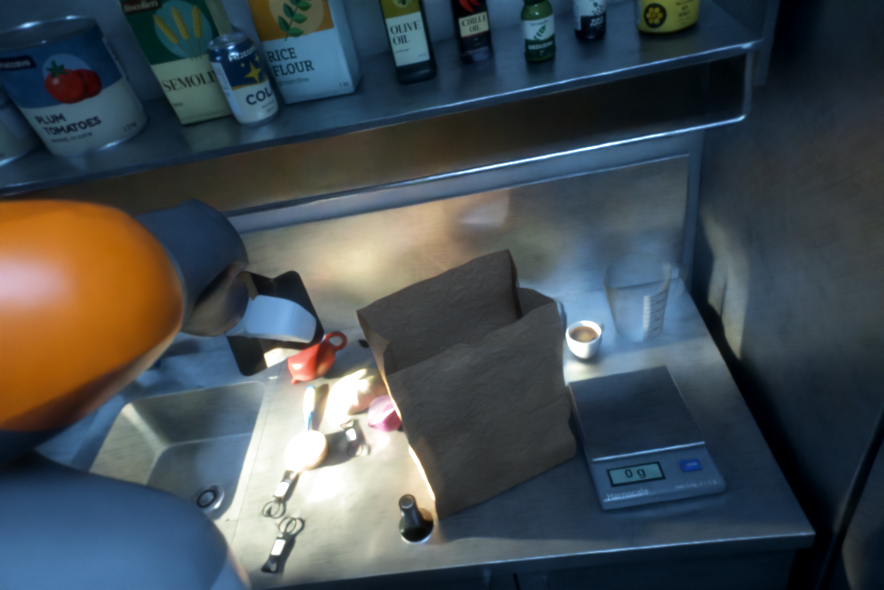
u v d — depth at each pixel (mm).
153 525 359
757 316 1024
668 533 924
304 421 1238
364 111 860
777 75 832
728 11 859
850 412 784
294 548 1027
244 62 838
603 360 1205
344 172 1185
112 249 319
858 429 774
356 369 1323
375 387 1219
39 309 288
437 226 1250
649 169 1174
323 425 1220
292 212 1242
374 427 1147
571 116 1118
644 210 1232
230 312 777
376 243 1276
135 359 327
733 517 924
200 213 655
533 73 843
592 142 1151
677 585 1030
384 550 992
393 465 1113
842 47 688
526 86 814
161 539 355
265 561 1020
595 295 1354
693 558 974
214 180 1196
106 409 1386
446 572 959
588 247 1288
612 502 950
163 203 1228
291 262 1306
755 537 897
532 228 1256
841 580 910
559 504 992
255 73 854
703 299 1297
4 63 857
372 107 866
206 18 859
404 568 963
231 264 697
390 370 849
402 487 1074
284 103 947
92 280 304
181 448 1483
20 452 328
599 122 1126
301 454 1147
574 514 975
